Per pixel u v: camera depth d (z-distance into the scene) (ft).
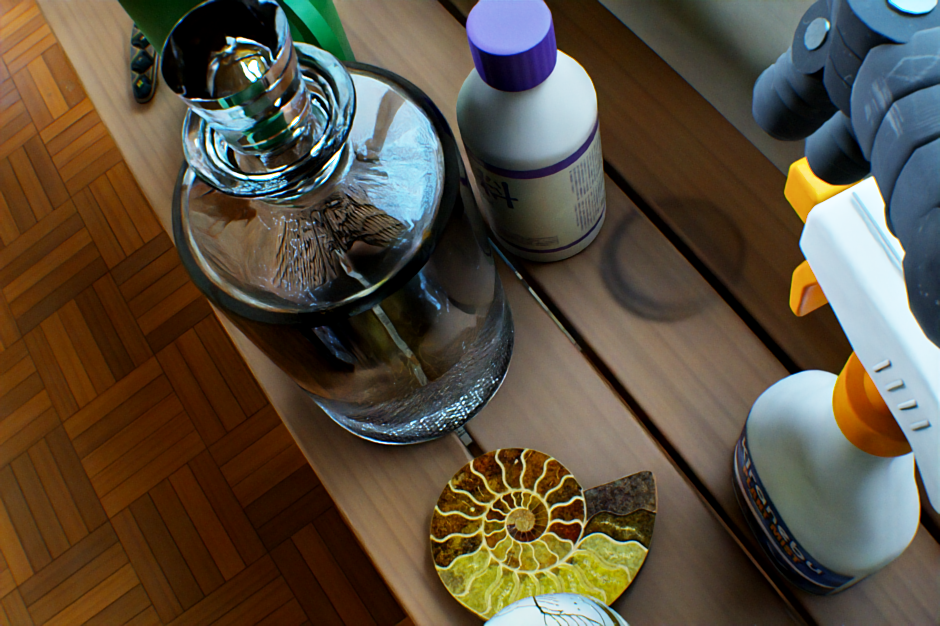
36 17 4.809
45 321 4.015
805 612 1.322
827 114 0.524
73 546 3.582
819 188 0.773
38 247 4.182
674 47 1.884
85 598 3.490
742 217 1.570
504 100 1.251
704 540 1.379
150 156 1.836
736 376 1.467
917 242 0.318
